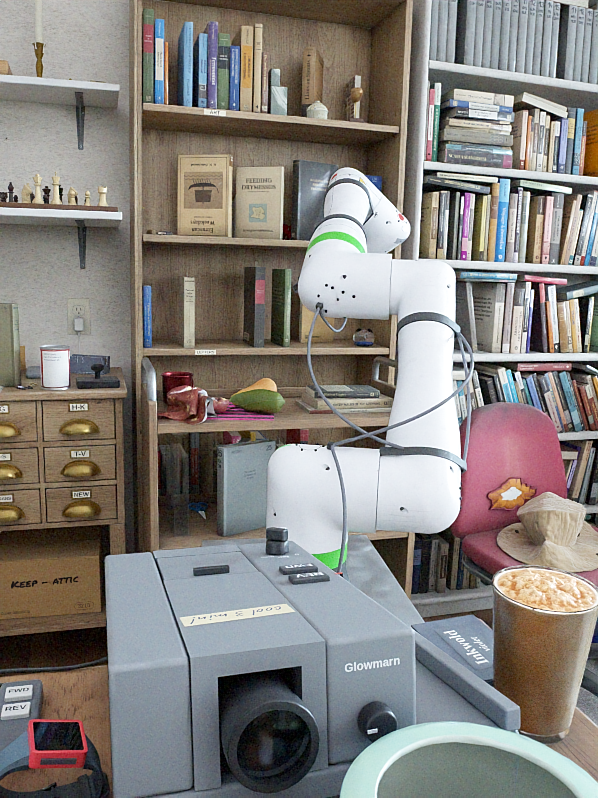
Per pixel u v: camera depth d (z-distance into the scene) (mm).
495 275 2212
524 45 2100
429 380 1138
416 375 1149
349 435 2459
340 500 1049
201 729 383
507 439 2027
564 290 2367
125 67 2061
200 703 383
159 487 2056
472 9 2029
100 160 2090
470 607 2429
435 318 1192
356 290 1246
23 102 2000
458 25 2081
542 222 2233
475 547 1850
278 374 2343
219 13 2077
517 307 2258
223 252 2215
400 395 1148
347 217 1405
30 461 1763
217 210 2024
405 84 2007
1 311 1746
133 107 1832
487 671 634
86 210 1757
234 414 1735
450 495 1048
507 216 2190
